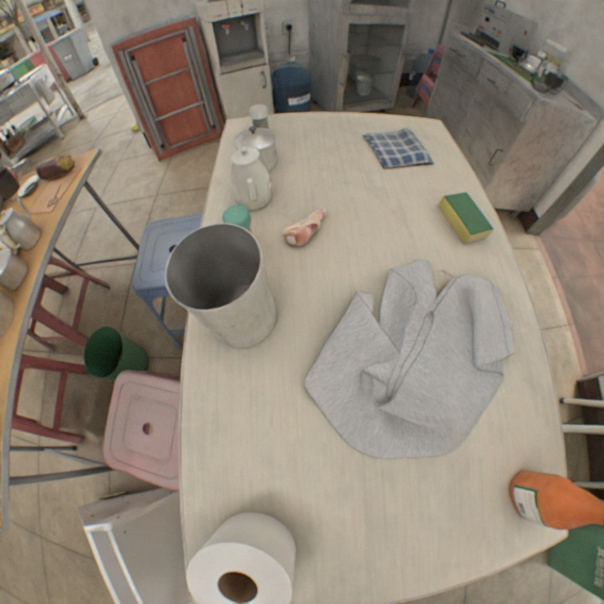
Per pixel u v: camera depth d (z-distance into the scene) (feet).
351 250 1.462
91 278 3.629
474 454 1.000
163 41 3.490
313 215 1.474
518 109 2.617
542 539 0.748
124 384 1.997
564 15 1.906
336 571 0.805
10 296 1.377
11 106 4.580
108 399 3.273
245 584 0.647
